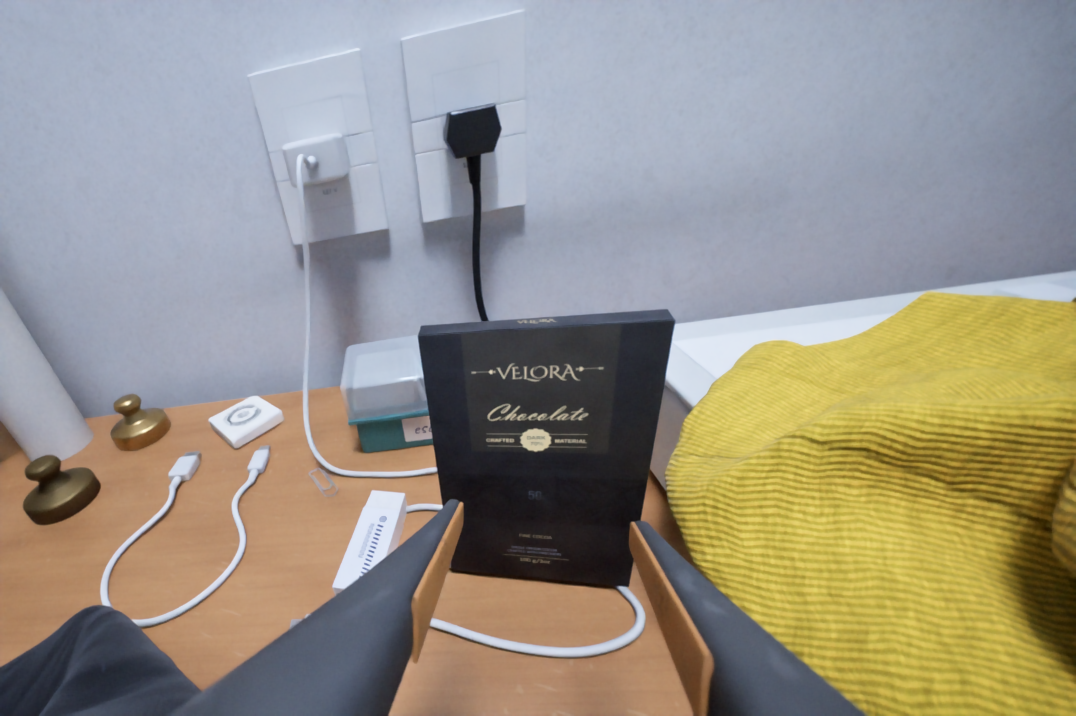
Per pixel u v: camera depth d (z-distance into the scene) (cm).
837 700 5.8
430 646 19.4
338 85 31.0
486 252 37.3
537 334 14.5
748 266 36.7
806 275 36.8
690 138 32.2
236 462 33.8
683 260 36.7
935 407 12.2
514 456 17.4
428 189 34.2
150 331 43.0
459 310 40.1
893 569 11.8
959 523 12.2
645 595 19.6
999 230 34.2
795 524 13.6
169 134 34.0
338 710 5.8
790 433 14.1
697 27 29.0
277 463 32.7
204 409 42.0
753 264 36.6
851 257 35.9
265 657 6.6
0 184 36.7
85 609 23.3
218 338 43.0
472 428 17.1
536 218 35.7
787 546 13.4
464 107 31.3
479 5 29.1
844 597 12.1
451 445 17.8
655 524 22.6
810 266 36.4
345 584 21.3
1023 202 33.2
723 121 31.6
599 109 31.6
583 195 34.6
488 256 37.5
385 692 6.9
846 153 32.2
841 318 23.4
